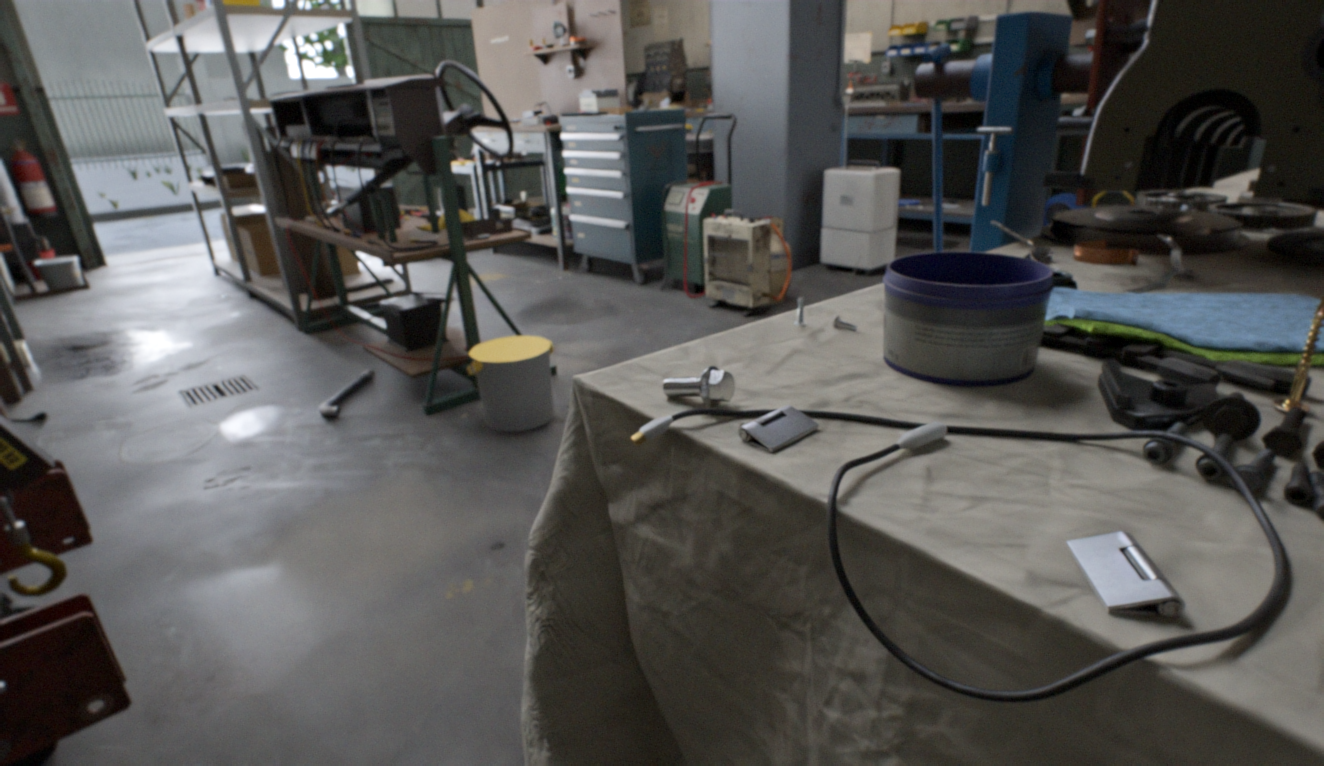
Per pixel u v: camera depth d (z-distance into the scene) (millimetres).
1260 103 693
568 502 617
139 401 2758
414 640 1445
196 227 7183
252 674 1378
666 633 539
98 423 2573
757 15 3850
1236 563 345
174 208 8291
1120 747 303
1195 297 696
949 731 360
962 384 560
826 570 418
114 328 3763
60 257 4739
